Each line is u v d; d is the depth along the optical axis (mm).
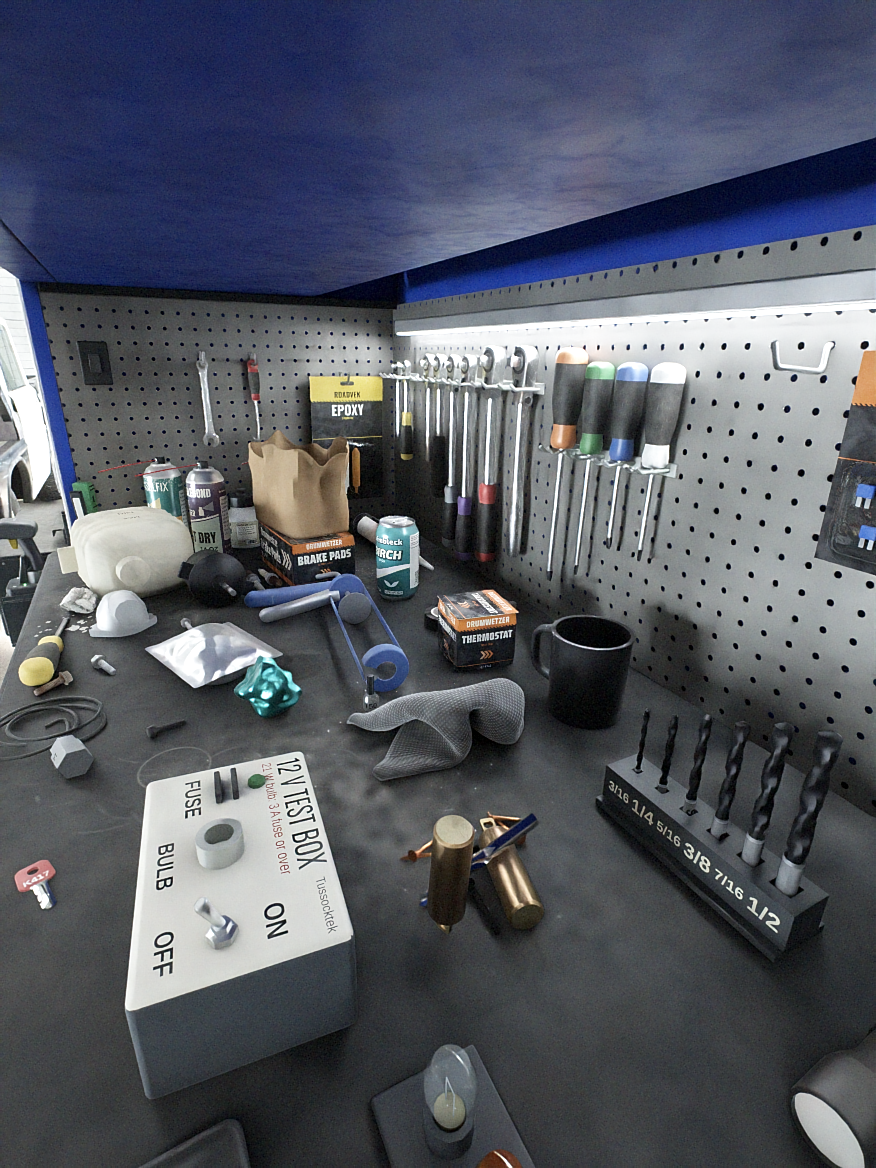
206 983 291
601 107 257
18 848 461
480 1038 337
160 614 872
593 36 200
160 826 384
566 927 403
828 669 521
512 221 477
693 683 658
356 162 334
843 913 417
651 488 647
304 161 334
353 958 320
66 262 737
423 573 1051
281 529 991
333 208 441
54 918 405
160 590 930
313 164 339
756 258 526
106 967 373
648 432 626
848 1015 353
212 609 891
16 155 332
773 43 204
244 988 298
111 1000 355
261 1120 300
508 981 368
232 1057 311
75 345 1018
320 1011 323
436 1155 283
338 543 980
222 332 1107
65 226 521
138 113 270
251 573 991
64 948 385
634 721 632
